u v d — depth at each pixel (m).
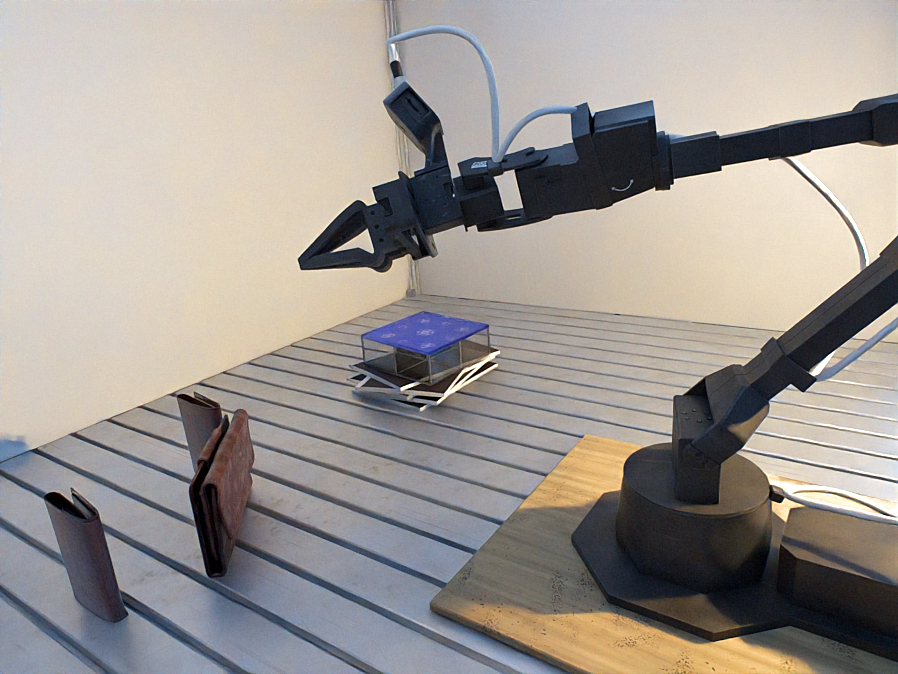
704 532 0.522
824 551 0.508
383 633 0.541
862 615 0.488
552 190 0.514
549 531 0.643
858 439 0.792
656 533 0.543
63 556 0.598
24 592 0.629
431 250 0.533
